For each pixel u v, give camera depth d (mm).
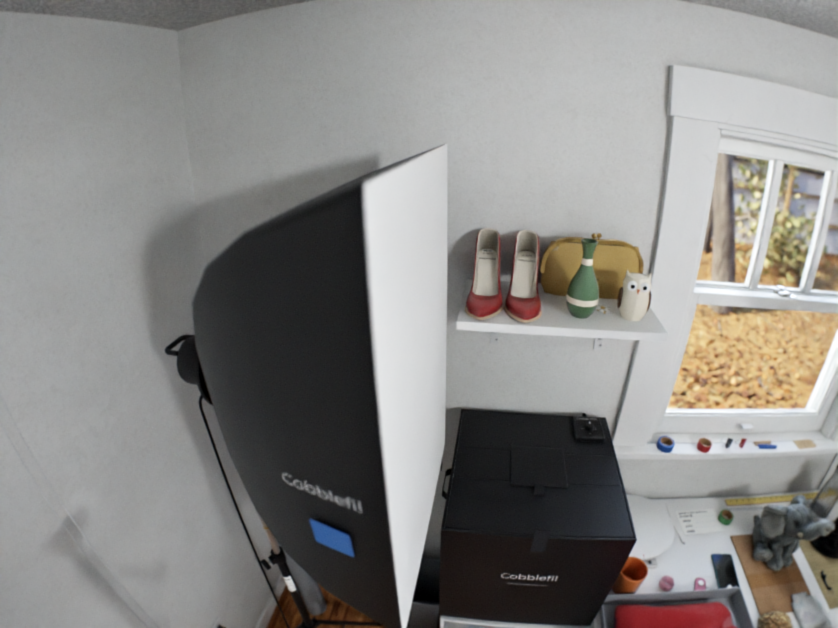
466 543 828
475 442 1066
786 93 713
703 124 795
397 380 445
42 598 568
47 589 586
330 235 327
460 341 1146
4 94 503
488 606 933
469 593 916
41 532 605
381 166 992
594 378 1121
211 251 1173
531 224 986
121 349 874
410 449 547
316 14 863
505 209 983
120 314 869
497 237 977
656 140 850
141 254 927
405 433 506
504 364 1151
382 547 476
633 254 899
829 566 841
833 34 618
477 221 1007
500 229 1004
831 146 744
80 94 675
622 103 833
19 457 582
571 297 842
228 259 393
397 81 903
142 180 902
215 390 547
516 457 1002
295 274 358
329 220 322
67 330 717
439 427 885
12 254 577
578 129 877
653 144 855
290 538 590
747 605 825
